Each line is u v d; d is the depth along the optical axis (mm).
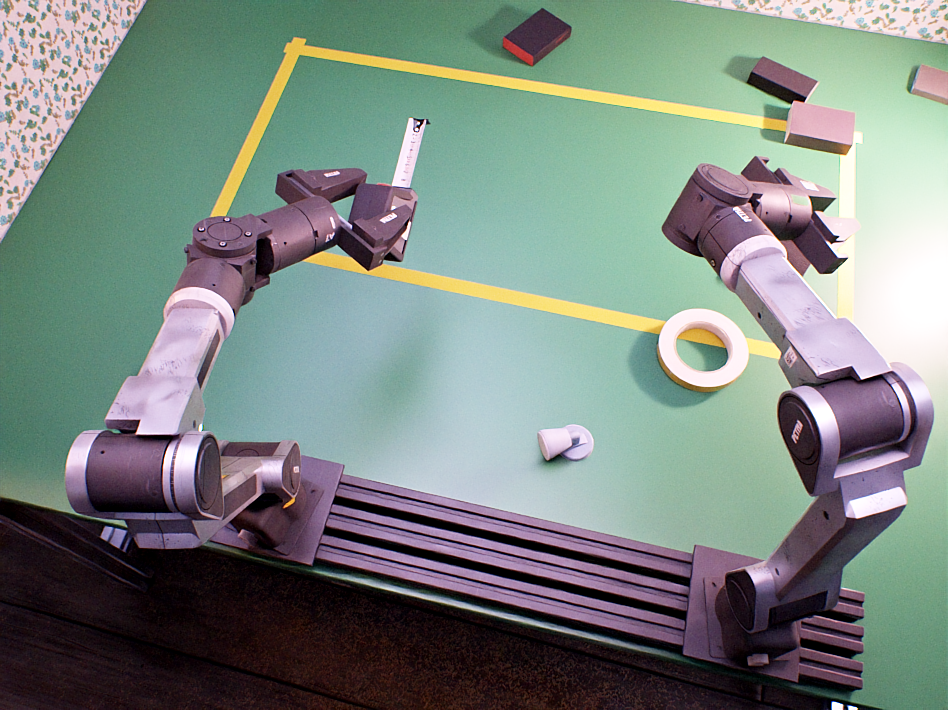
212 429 1077
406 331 1144
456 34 1411
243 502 760
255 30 1414
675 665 1752
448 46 1398
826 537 653
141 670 1744
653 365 1121
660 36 1410
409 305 1164
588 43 1402
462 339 1139
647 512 1027
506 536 986
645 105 1338
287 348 1132
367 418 1084
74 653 1759
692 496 1037
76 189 1256
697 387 1093
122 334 1141
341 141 1301
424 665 1750
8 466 1052
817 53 1393
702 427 1080
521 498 1035
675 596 956
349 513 995
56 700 1717
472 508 998
